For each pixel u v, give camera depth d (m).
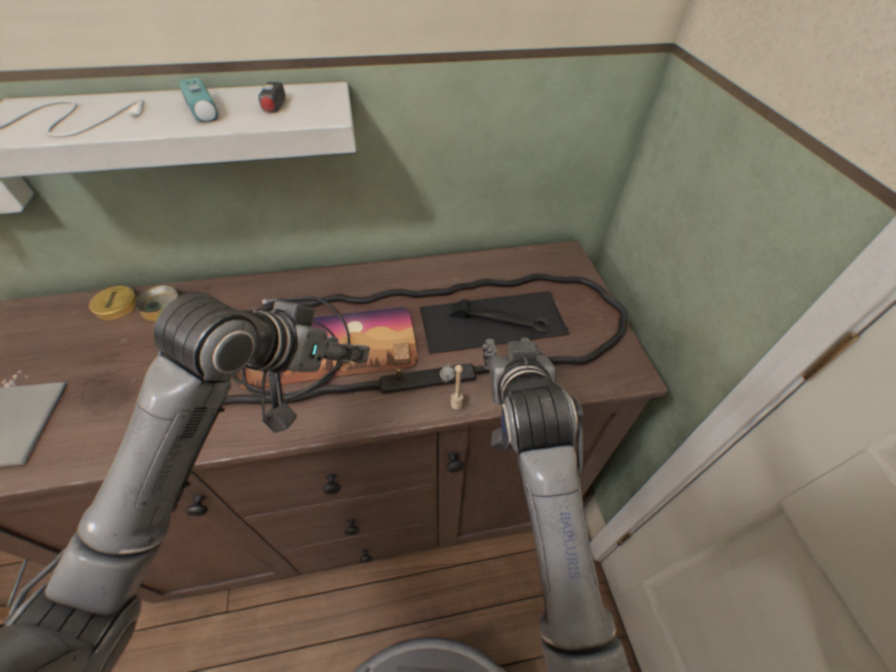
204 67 0.667
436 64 0.723
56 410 0.732
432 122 0.794
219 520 0.882
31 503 0.698
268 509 0.886
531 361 0.536
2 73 0.628
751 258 0.669
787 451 0.653
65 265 0.873
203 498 0.788
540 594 1.328
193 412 0.396
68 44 0.618
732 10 0.644
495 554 1.396
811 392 0.603
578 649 0.392
